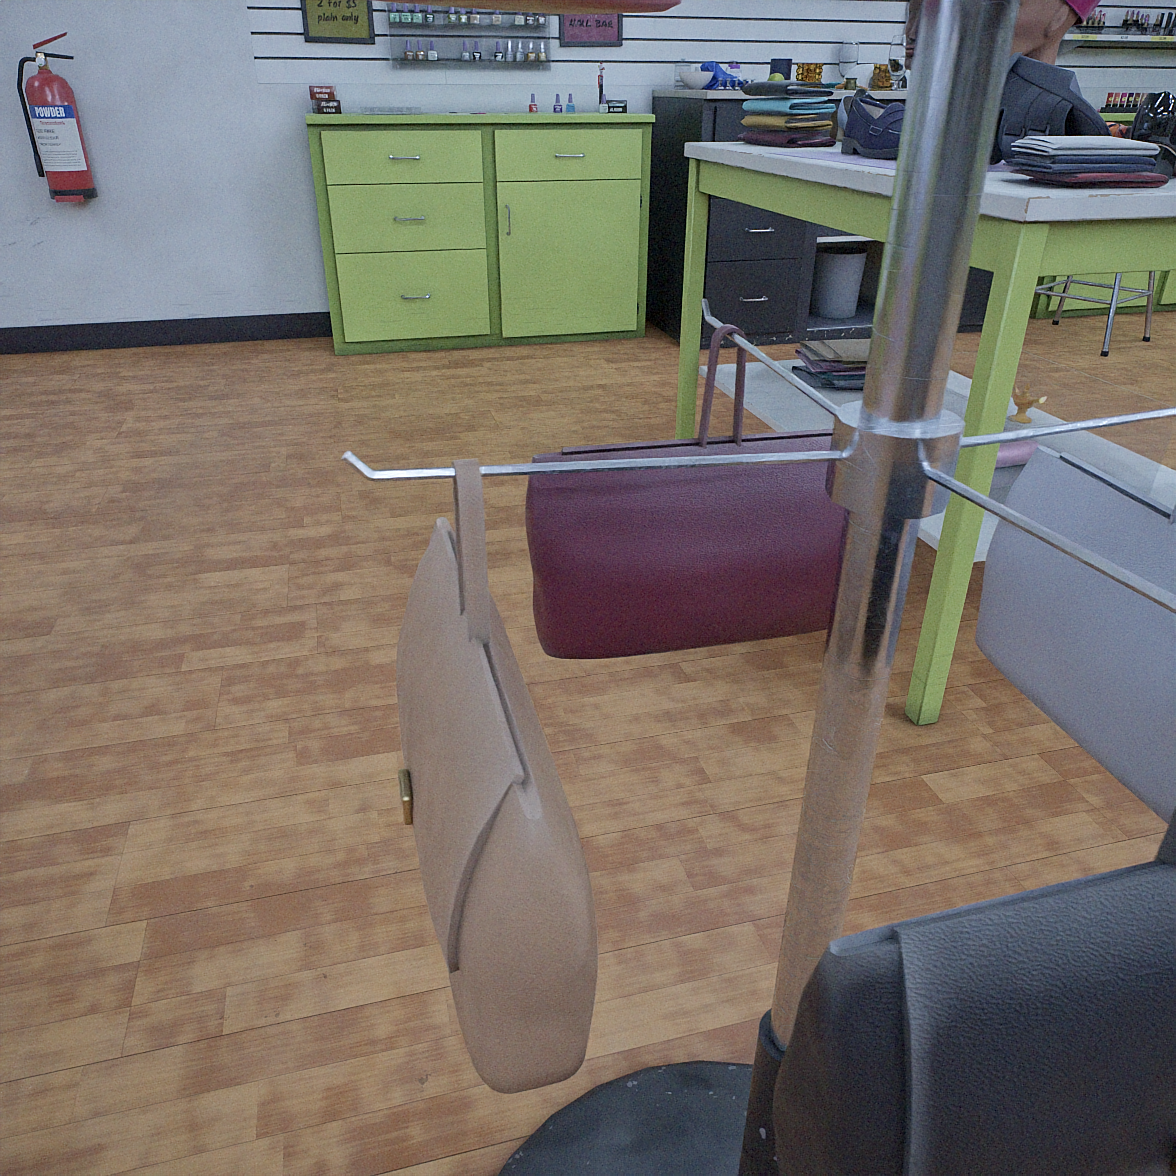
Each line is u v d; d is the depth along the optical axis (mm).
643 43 3609
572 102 3478
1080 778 1393
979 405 1261
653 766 1414
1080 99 1335
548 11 442
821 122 1968
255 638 1735
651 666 1657
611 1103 914
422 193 3338
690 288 2248
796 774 1399
